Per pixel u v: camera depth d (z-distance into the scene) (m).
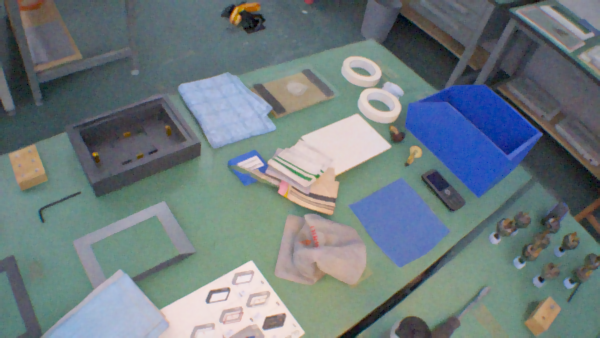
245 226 0.837
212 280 0.749
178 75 2.270
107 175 0.779
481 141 0.958
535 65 2.652
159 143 0.912
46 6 2.179
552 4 2.260
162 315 0.681
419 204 0.963
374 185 0.979
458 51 2.749
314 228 0.789
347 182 0.968
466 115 1.190
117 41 2.368
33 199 0.767
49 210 0.761
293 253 0.783
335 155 0.987
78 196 0.796
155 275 0.730
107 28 2.435
